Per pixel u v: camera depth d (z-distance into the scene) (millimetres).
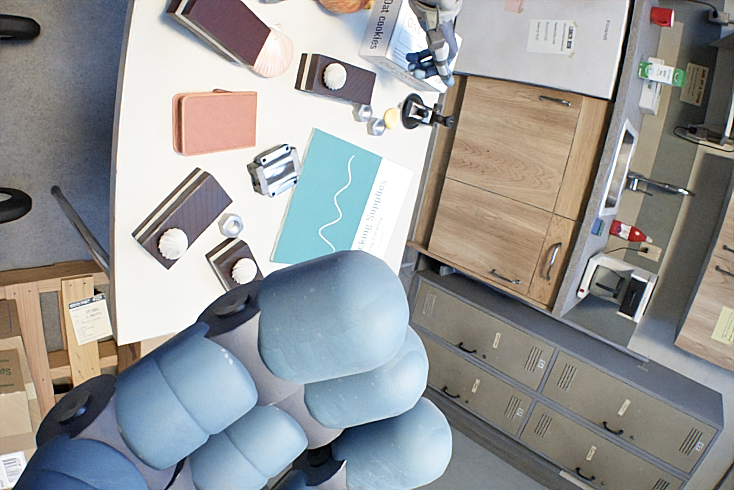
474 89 1888
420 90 767
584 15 1444
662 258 1822
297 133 610
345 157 686
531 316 2147
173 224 476
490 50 1762
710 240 1643
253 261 584
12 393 652
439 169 2152
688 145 1671
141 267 506
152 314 539
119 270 485
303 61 558
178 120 471
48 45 845
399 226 877
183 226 487
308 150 626
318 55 537
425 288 2399
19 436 680
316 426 59
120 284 491
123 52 410
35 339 962
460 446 2090
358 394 55
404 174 814
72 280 999
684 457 1445
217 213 515
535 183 1741
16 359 741
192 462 52
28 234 971
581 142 1576
